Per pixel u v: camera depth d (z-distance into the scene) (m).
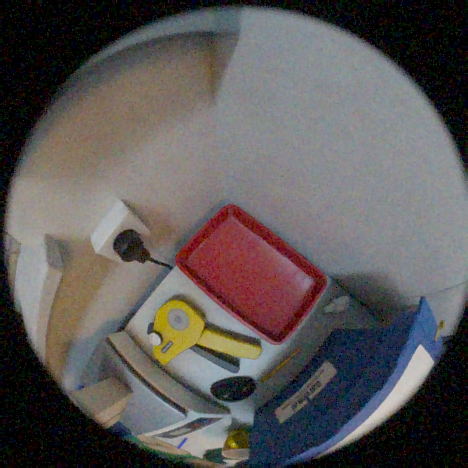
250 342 0.268
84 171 0.092
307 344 0.279
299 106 0.111
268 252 0.351
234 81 0.119
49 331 0.071
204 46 0.070
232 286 0.325
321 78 0.068
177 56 0.067
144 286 0.339
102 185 0.124
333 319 0.298
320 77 0.068
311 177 0.182
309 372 0.221
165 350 0.240
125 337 0.243
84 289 0.159
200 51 0.075
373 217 0.148
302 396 0.161
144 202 0.203
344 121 0.093
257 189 0.287
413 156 0.058
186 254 0.331
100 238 0.136
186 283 0.328
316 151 0.146
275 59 0.071
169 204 0.256
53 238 0.082
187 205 0.304
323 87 0.076
